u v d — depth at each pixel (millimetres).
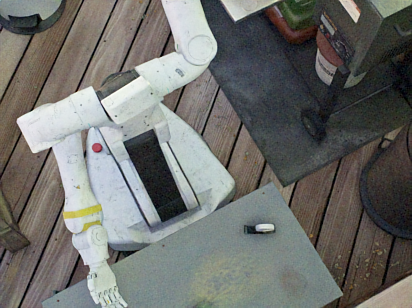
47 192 2817
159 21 3096
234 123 2921
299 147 2878
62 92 2974
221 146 2884
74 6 3124
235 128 2913
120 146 1919
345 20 2121
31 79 2996
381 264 2707
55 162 2863
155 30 3080
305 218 2775
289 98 2956
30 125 1596
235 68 3007
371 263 2711
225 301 2001
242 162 2859
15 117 2934
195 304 1998
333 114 2833
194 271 2032
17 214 2785
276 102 2950
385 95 2960
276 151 2872
